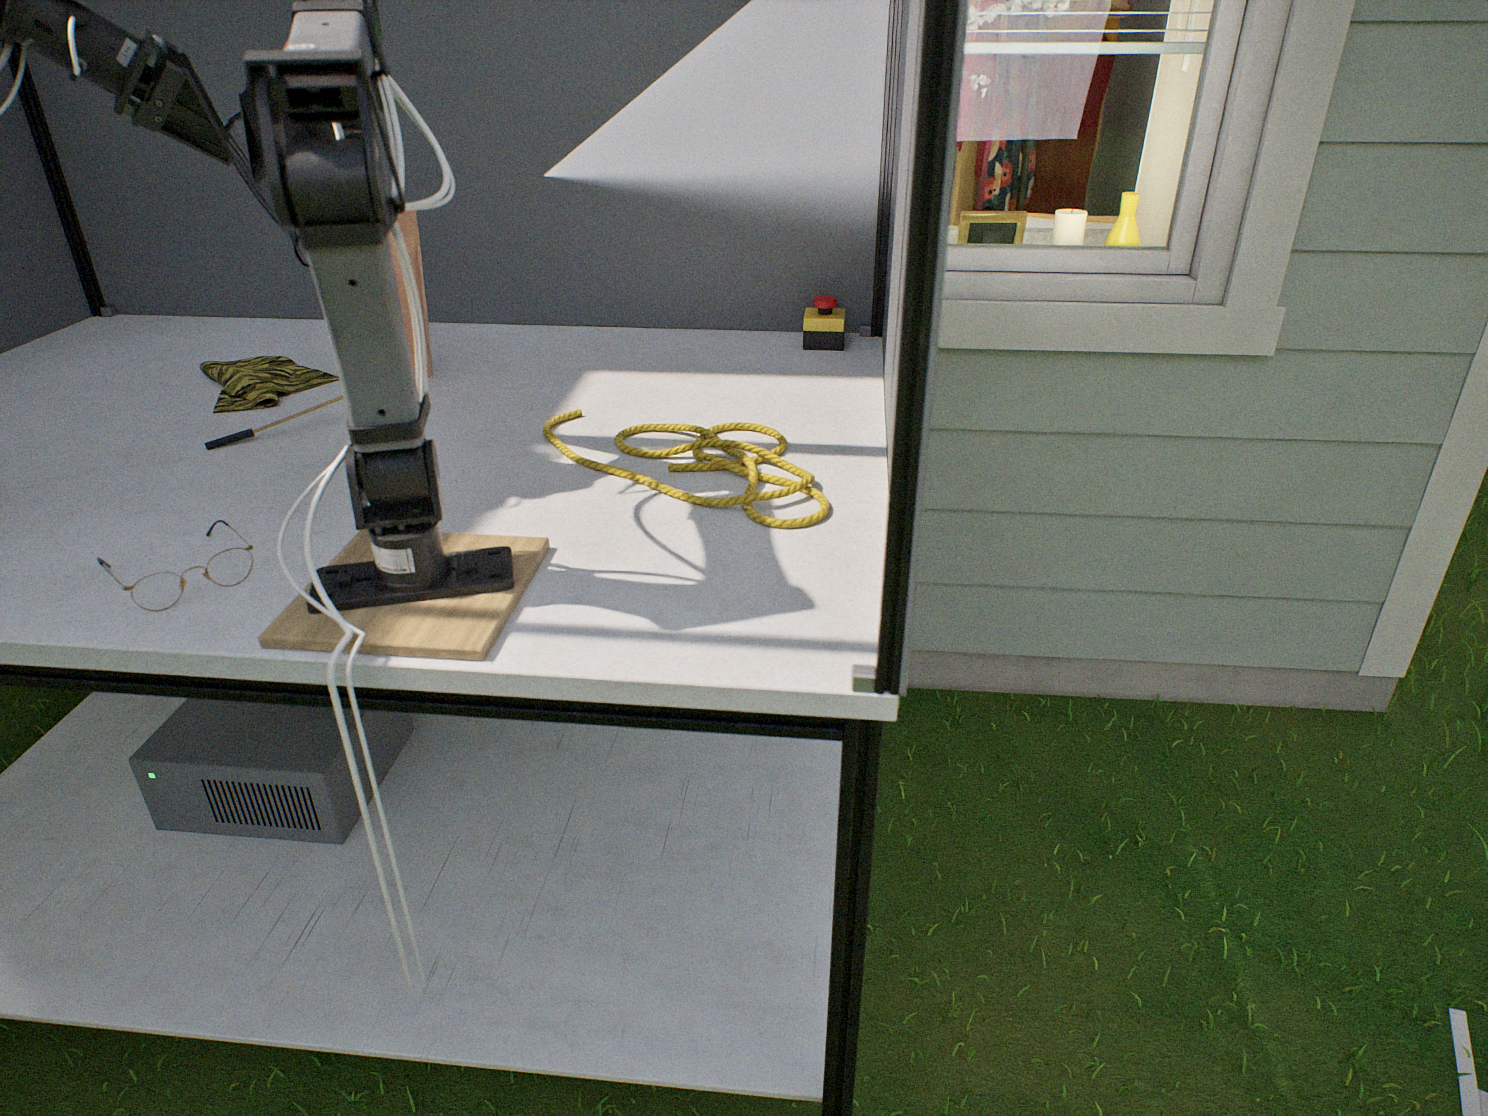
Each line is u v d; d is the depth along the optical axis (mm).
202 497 1166
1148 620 2114
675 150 1618
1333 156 1649
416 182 1688
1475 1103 1393
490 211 1698
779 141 1594
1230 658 2138
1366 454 1893
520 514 1123
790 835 1552
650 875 1482
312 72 755
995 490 1998
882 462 1245
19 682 940
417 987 1314
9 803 1622
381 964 1346
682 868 1494
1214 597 2075
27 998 1302
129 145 1710
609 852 1523
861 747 878
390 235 1446
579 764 1700
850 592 970
